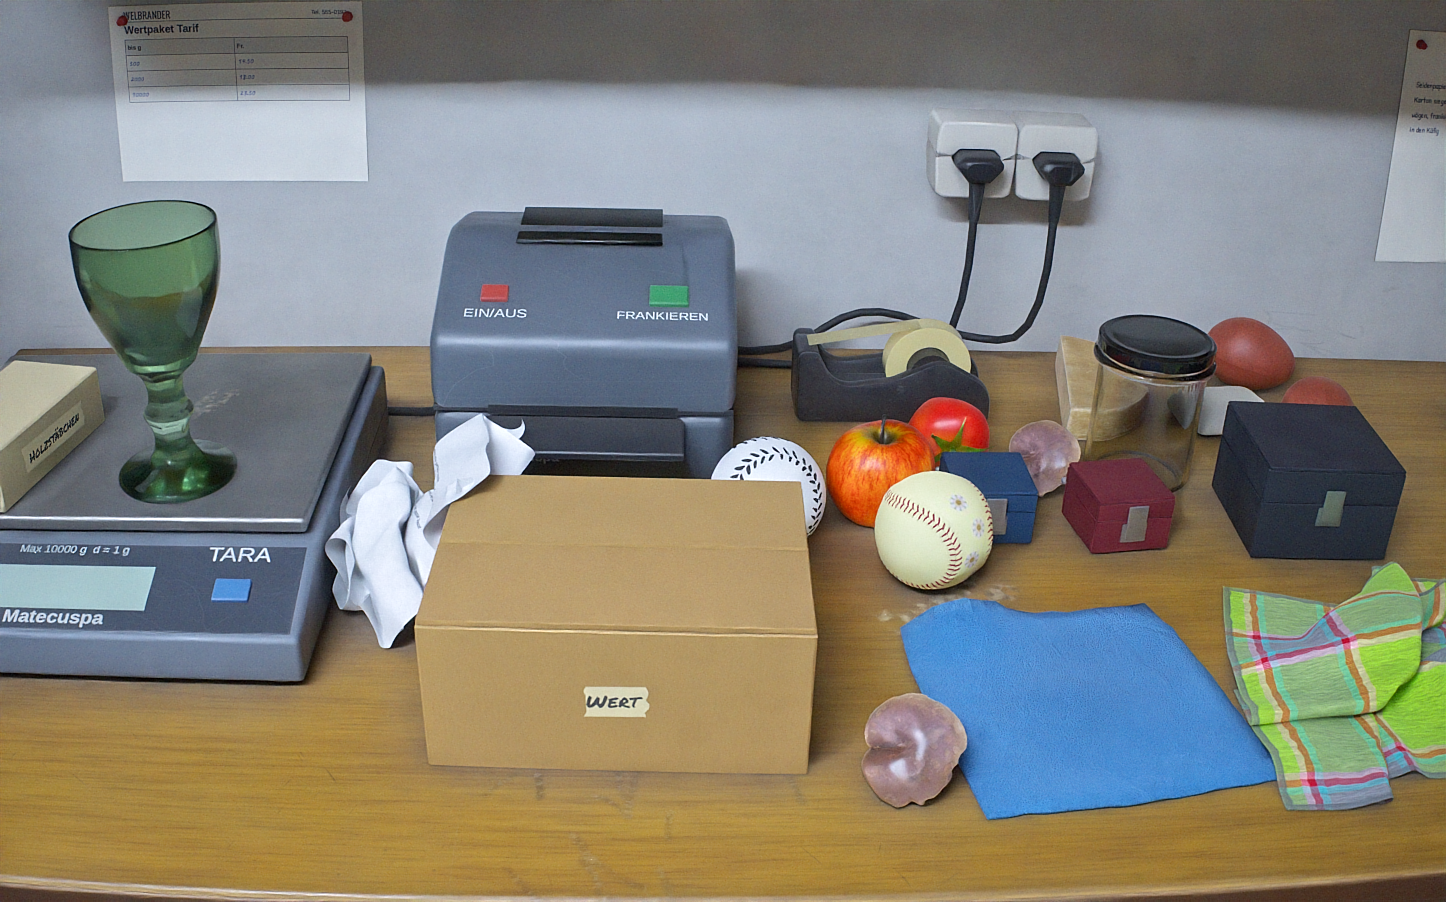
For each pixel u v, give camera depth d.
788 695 0.749
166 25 1.106
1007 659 0.858
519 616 0.731
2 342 1.229
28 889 0.675
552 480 0.853
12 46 1.105
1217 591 0.941
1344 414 1.015
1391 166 1.204
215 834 0.715
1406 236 1.235
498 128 1.164
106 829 0.711
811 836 0.733
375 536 0.869
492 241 1.006
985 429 1.028
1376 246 1.241
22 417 0.870
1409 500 1.055
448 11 1.117
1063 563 0.967
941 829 0.739
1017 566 0.962
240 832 0.717
